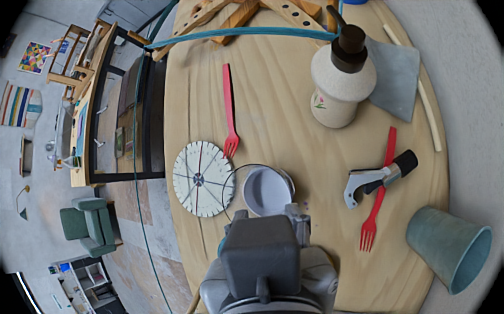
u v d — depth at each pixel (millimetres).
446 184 156
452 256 62
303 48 261
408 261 174
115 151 1415
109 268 2159
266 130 282
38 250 661
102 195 2009
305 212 254
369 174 195
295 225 125
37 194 932
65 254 1123
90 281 1849
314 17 236
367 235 214
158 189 1420
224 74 310
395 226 195
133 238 1630
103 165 1981
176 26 395
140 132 1261
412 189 188
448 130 151
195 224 329
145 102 1262
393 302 168
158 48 302
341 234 230
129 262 1729
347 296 211
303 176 258
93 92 750
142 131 1250
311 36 163
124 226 1711
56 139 1160
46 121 1154
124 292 1984
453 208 136
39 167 1029
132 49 1894
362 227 212
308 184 254
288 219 58
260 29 181
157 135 1447
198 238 326
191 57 354
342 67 109
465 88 84
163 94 1452
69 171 1577
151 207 1463
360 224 220
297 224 119
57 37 932
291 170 265
